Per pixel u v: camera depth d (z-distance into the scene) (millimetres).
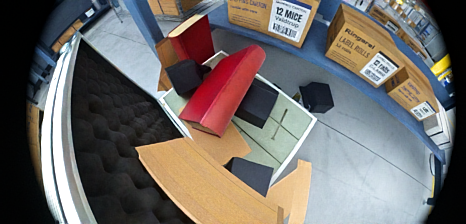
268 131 355
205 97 271
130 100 237
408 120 307
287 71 566
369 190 333
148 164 125
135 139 159
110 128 128
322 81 548
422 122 299
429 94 218
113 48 712
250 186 204
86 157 58
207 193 142
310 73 566
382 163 373
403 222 221
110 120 127
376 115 474
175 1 524
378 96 352
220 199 144
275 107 386
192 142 230
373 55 291
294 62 593
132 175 102
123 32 811
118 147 114
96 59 166
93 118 93
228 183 183
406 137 413
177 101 392
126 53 662
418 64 323
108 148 89
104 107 138
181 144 203
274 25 407
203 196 134
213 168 197
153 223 69
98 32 942
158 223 74
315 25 523
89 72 130
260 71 563
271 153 330
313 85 447
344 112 481
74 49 82
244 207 151
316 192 356
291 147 336
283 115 368
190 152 199
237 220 124
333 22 425
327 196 346
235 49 625
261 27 442
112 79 205
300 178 330
